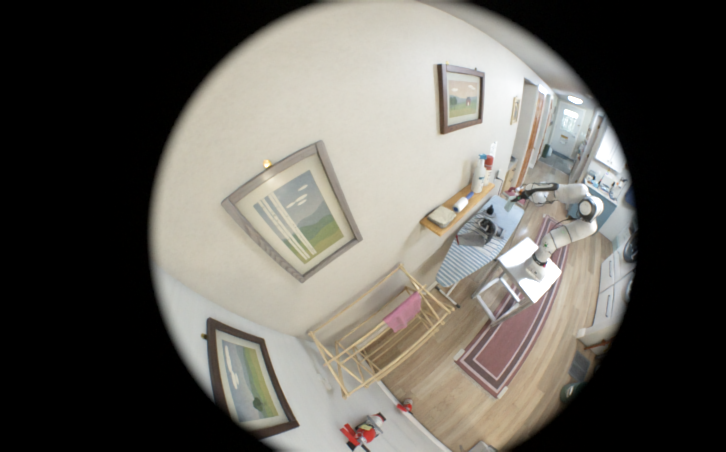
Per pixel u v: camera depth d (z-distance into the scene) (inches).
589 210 16.96
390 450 15.89
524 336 50.22
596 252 62.23
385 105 16.25
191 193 7.82
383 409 31.49
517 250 43.47
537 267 35.08
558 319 49.23
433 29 11.57
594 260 59.66
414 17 9.48
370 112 15.78
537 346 45.48
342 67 10.79
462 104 23.19
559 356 38.43
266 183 12.80
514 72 27.20
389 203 26.27
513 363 44.40
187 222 8.34
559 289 58.13
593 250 63.94
